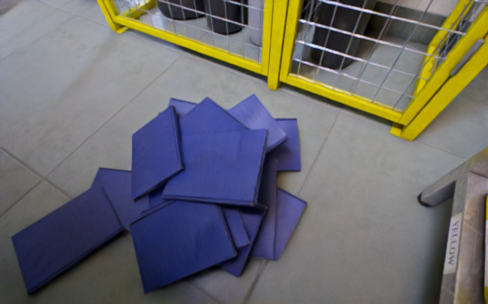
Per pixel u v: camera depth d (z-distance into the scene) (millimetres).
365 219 513
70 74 797
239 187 371
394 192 544
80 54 854
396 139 621
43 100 735
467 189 386
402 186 551
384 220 511
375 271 460
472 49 410
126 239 505
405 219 511
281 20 550
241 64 723
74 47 878
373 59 793
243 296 444
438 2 725
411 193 541
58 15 1003
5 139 658
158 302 443
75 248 481
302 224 511
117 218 515
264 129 400
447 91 484
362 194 544
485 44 400
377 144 614
